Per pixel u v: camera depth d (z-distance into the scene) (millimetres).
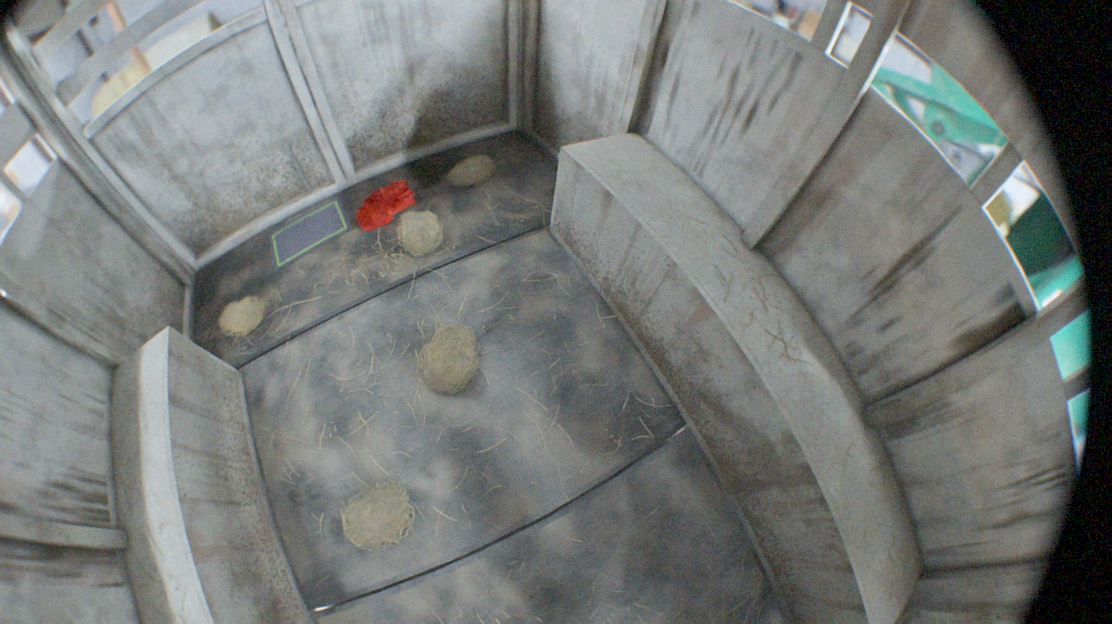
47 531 242
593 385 1035
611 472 926
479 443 973
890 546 417
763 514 742
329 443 975
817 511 538
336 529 867
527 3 976
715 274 755
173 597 440
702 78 660
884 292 463
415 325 1137
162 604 426
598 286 1186
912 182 296
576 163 942
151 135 720
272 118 1011
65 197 493
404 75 1145
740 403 732
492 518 884
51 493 310
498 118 1556
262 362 1095
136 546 478
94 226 664
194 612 434
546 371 1059
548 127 1486
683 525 845
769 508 712
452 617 766
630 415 993
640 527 853
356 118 1221
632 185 888
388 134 1370
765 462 694
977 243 190
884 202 383
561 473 931
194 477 635
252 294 1226
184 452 638
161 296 1067
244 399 1055
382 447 971
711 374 806
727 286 733
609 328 1115
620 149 968
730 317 704
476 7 973
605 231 989
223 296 1234
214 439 790
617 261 1006
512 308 1152
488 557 839
